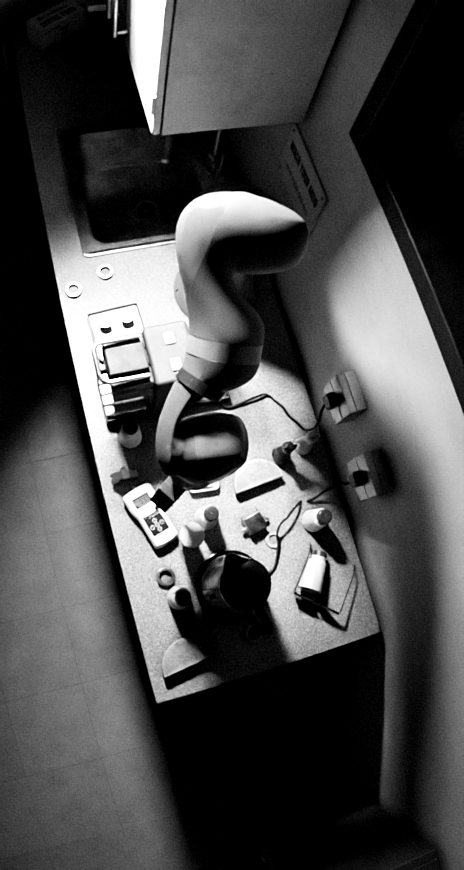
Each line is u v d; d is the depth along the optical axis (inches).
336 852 62.14
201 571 58.65
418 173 43.02
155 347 54.35
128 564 58.40
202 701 89.12
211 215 36.77
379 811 69.54
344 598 60.88
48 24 71.17
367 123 42.37
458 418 41.02
